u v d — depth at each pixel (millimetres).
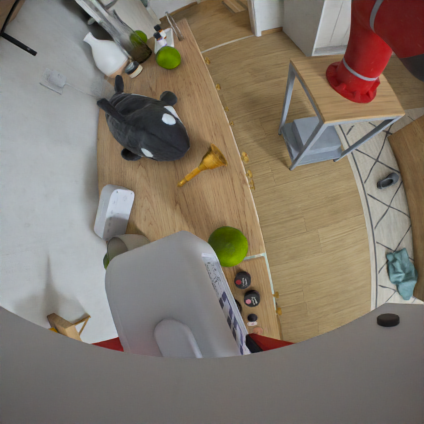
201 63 330
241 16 1165
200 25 1325
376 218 837
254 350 55
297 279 1012
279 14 837
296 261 1022
